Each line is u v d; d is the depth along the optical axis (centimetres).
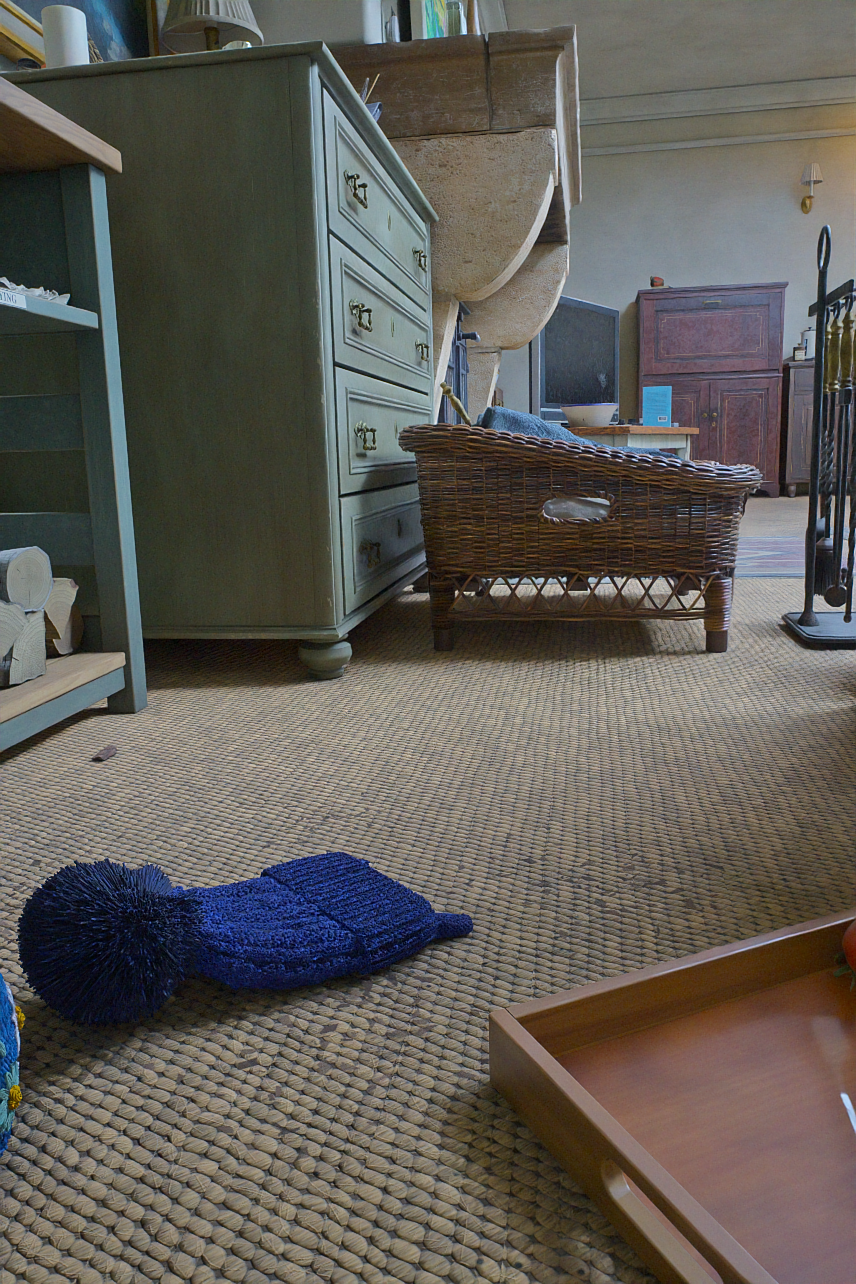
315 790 111.9
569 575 183.9
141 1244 47.8
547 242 391.2
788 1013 63.5
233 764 122.3
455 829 99.2
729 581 176.9
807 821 98.5
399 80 253.2
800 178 671.9
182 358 158.2
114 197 155.3
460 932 76.9
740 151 674.9
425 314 249.1
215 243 154.0
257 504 160.6
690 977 63.3
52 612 136.0
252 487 160.3
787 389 661.9
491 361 402.2
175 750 129.0
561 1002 59.5
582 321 475.3
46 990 63.0
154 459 162.2
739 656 175.6
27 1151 54.5
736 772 113.8
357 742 130.1
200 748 129.5
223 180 152.0
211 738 134.0
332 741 130.9
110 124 153.3
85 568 167.8
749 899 82.1
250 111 149.5
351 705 149.4
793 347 651.9
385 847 95.2
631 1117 54.1
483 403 405.4
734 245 686.4
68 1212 50.0
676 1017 63.4
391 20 266.2
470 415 407.0
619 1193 48.1
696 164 681.0
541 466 175.5
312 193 150.2
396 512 211.2
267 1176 52.1
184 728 139.4
